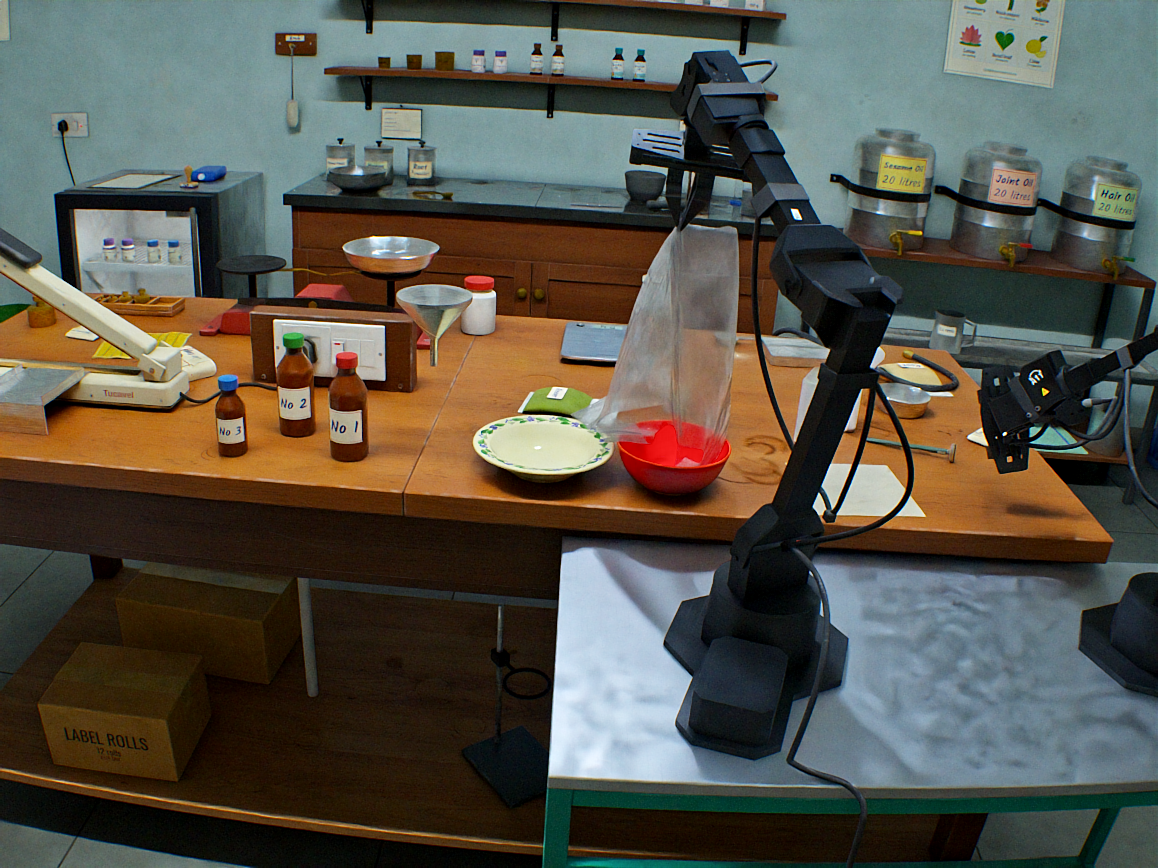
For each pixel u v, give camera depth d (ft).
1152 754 3.088
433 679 6.700
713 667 3.222
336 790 5.639
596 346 6.112
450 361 5.877
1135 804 3.012
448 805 5.604
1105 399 4.105
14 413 4.537
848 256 3.108
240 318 6.071
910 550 4.289
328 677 6.629
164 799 5.410
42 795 5.943
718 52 3.409
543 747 6.079
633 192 11.041
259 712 6.225
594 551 4.235
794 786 2.958
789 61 11.125
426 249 6.195
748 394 5.665
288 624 6.788
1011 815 6.359
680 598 3.928
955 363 6.490
